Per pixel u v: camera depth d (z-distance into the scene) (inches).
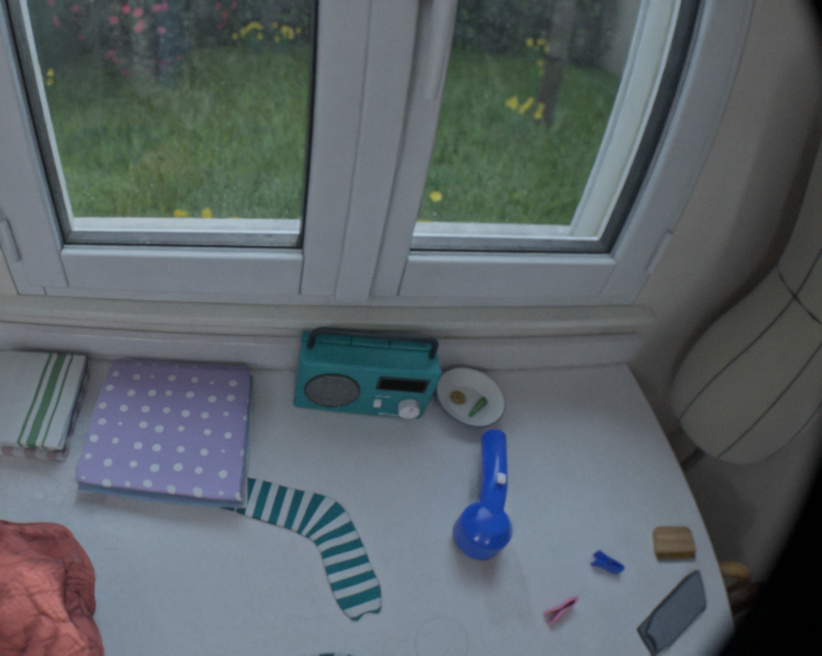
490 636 14.43
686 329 22.76
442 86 16.99
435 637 15.05
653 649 10.83
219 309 26.48
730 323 16.81
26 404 25.56
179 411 25.05
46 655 13.26
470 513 17.67
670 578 13.24
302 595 17.67
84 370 28.19
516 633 14.18
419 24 15.75
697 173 16.81
